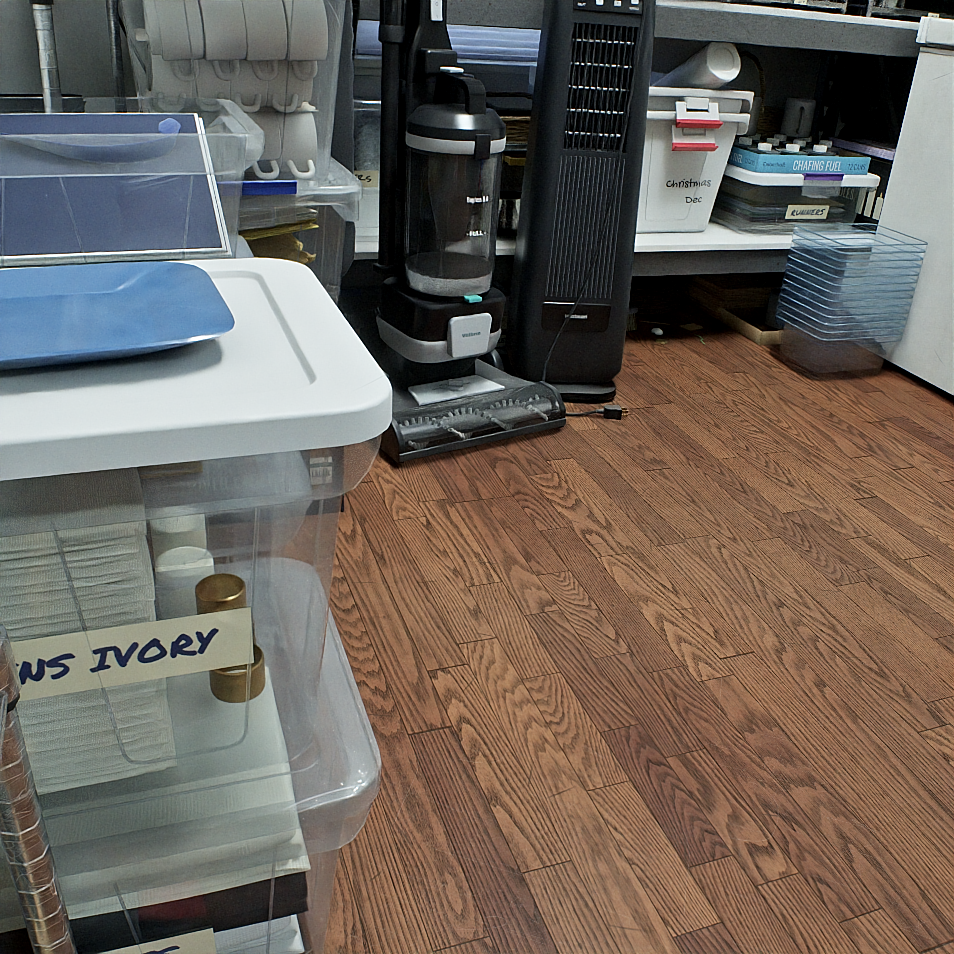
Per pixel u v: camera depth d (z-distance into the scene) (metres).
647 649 1.305
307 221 1.359
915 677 1.285
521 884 0.947
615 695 1.215
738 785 1.087
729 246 2.288
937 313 2.222
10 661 0.475
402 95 1.717
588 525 1.596
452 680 1.221
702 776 1.097
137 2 2.261
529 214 1.898
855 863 0.994
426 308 1.734
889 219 2.333
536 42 2.653
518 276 1.986
